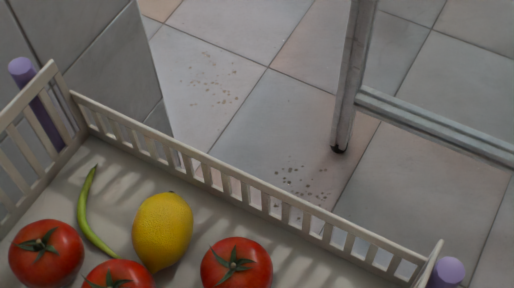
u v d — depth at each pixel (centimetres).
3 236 59.1
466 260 121.3
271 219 59.0
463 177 131.2
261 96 142.9
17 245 53.0
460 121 138.7
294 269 57.4
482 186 130.0
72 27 78.2
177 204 55.3
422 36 152.2
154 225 53.9
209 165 56.1
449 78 145.2
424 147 135.2
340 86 114.6
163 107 111.9
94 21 81.9
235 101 142.3
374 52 149.6
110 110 57.8
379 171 132.1
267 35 152.9
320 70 146.8
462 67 146.9
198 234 59.4
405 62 147.9
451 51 149.6
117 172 63.1
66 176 62.9
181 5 158.6
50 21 73.9
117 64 91.6
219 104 141.9
